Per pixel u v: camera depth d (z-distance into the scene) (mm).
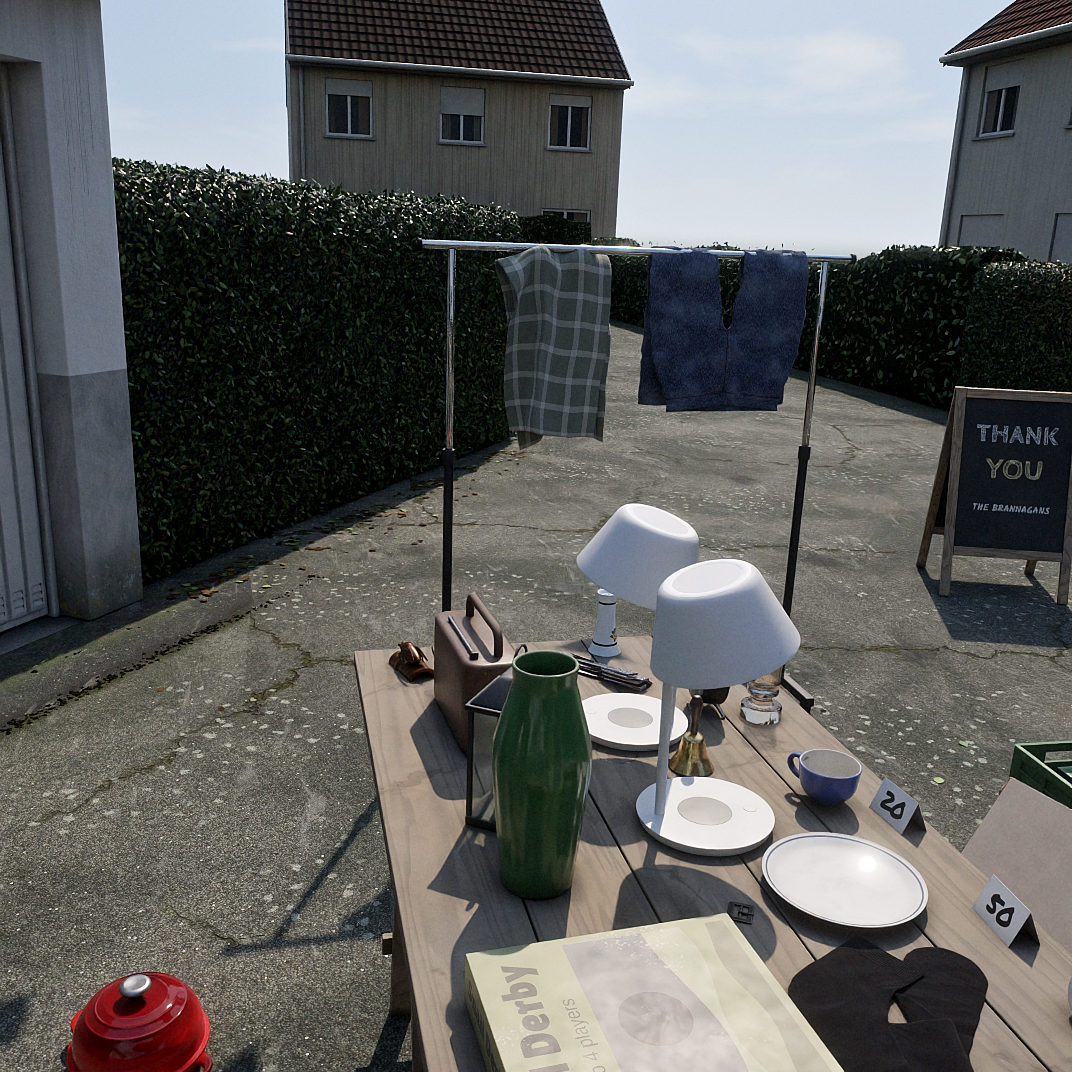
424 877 1290
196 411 4580
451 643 1633
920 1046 1036
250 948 2265
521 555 5142
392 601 4432
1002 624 4431
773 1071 926
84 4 3651
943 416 10046
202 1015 1952
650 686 1872
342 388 5640
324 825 2744
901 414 10072
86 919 2337
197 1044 1913
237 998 2116
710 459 7618
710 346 3269
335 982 2172
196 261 4435
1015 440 4695
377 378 5995
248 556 4949
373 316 5828
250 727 3267
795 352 3326
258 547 5112
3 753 3052
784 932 1212
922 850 1389
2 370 3749
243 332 4816
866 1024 1066
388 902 2438
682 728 1678
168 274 4311
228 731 3235
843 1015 1078
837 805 1475
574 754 1199
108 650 3819
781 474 7204
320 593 4497
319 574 4745
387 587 4605
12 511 3859
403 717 1715
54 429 3901
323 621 4176
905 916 1223
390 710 1738
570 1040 953
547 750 1185
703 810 1435
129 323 4108
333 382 5588
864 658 4005
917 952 1183
